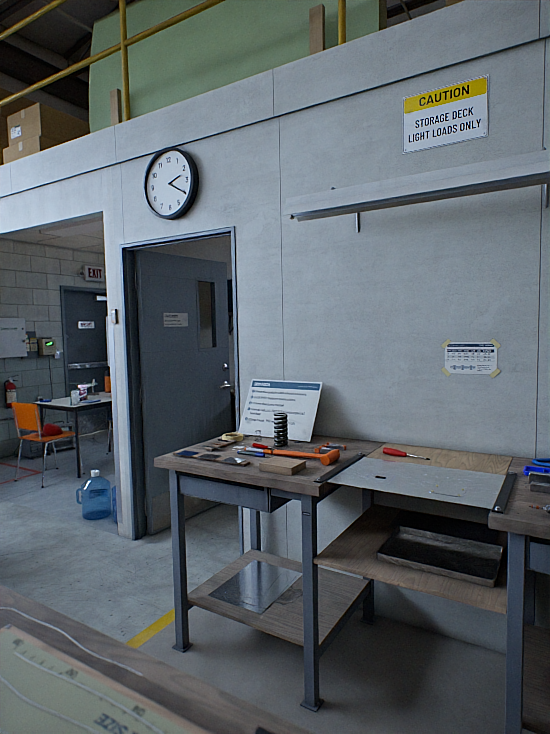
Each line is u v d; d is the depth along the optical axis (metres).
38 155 3.591
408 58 2.143
